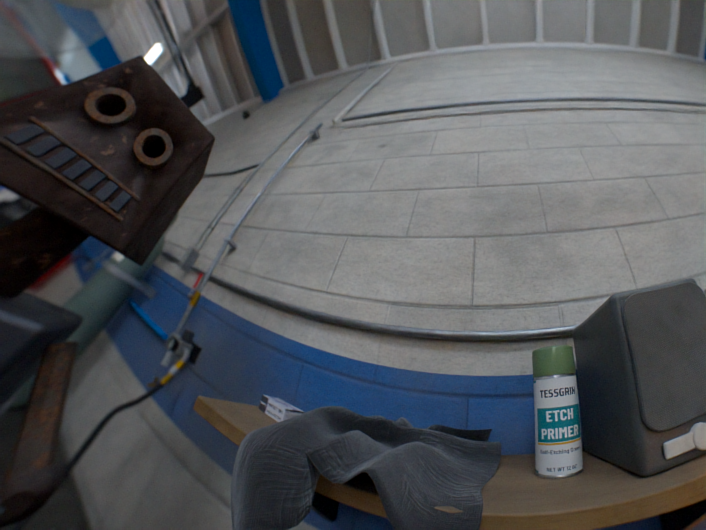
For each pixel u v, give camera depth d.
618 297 0.273
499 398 0.351
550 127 1.076
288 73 2.685
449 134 1.108
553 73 1.682
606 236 0.613
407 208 0.775
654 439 0.122
